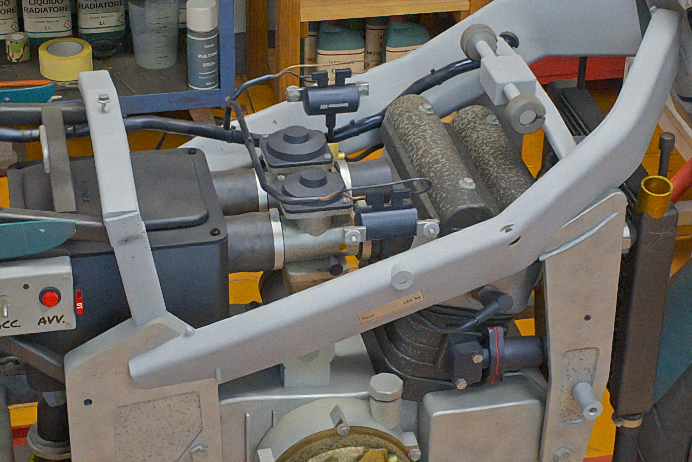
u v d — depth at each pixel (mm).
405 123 1907
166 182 1805
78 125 1851
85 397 1714
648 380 1876
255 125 1988
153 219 1741
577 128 1949
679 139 2977
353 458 1807
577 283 1767
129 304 1682
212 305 1771
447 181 1787
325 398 1869
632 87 1705
